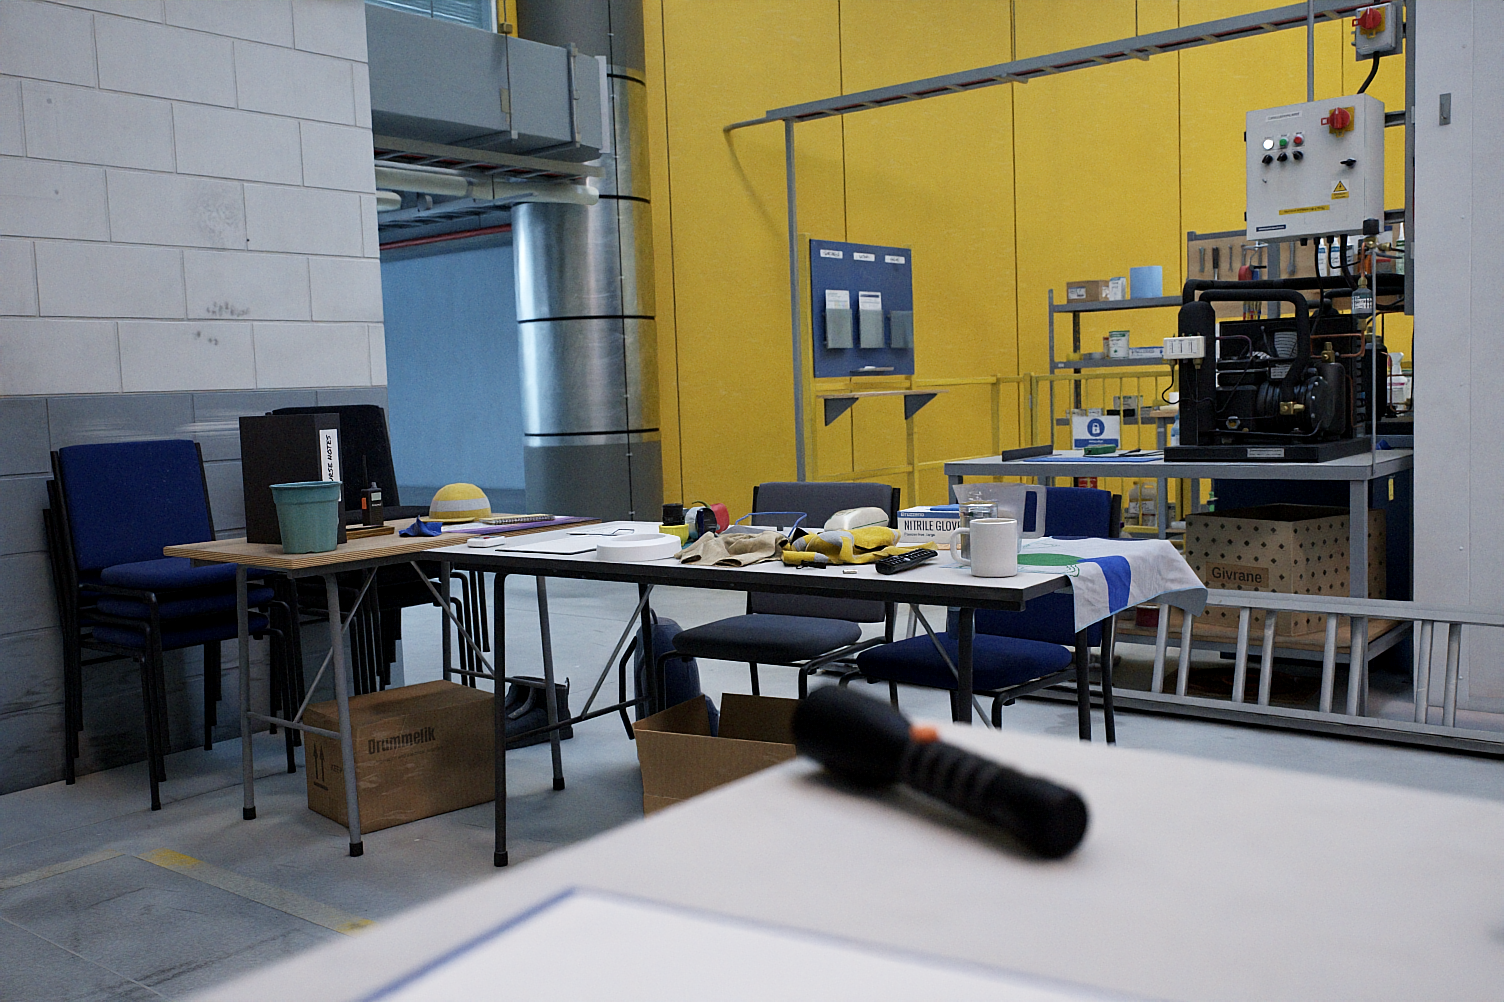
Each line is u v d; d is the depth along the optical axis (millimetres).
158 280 4235
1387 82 9693
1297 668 4904
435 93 6838
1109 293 8667
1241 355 4734
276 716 4505
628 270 8719
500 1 8489
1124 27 9474
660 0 9144
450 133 7200
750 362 9384
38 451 3968
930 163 9408
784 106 9278
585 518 3789
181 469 4146
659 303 9292
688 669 3692
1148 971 406
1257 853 501
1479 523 4169
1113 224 9570
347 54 4745
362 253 4812
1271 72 9601
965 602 2387
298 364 4620
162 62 4232
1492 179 4071
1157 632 4315
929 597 2430
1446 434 4203
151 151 4211
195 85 4317
